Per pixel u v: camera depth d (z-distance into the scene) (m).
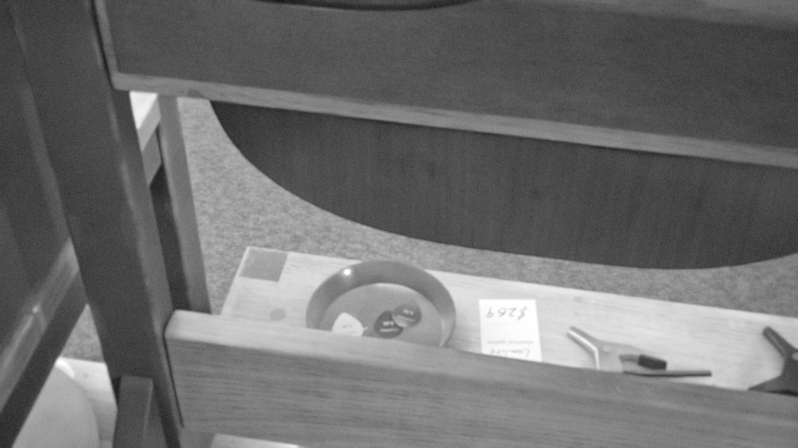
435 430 0.663
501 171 0.617
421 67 0.486
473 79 0.485
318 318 0.897
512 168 0.614
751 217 0.609
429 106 0.499
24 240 0.657
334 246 1.906
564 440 0.648
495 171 0.618
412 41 0.478
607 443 0.643
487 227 0.649
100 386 1.098
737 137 0.481
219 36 0.494
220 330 0.650
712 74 0.462
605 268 1.872
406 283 0.927
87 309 1.800
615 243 0.640
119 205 0.581
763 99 0.466
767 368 0.875
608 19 0.454
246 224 1.945
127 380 0.677
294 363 0.645
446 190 0.635
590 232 0.638
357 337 0.647
